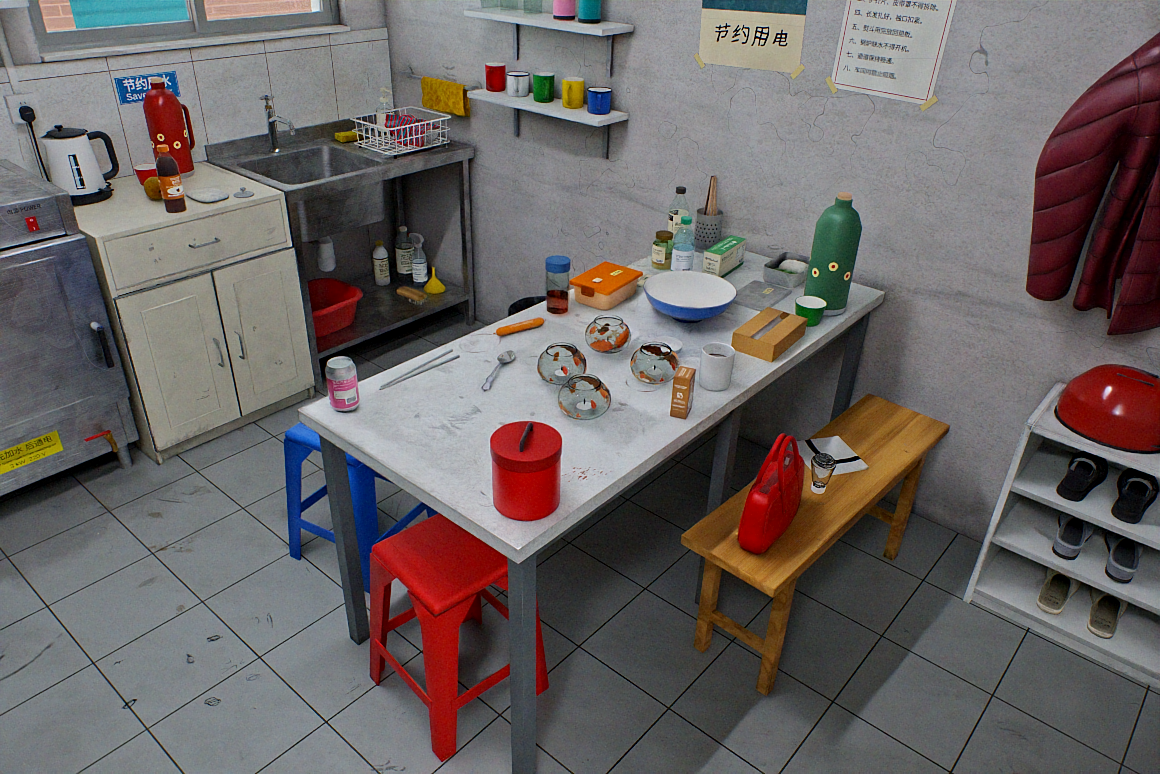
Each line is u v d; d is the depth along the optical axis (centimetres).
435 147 353.7
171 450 298.2
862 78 240.3
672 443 183.2
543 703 211.7
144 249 264.1
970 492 265.5
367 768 194.8
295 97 345.3
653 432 185.6
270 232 295.4
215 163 322.8
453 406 192.9
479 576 186.4
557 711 209.7
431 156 339.4
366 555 237.2
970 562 261.4
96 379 265.6
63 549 256.2
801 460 201.8
